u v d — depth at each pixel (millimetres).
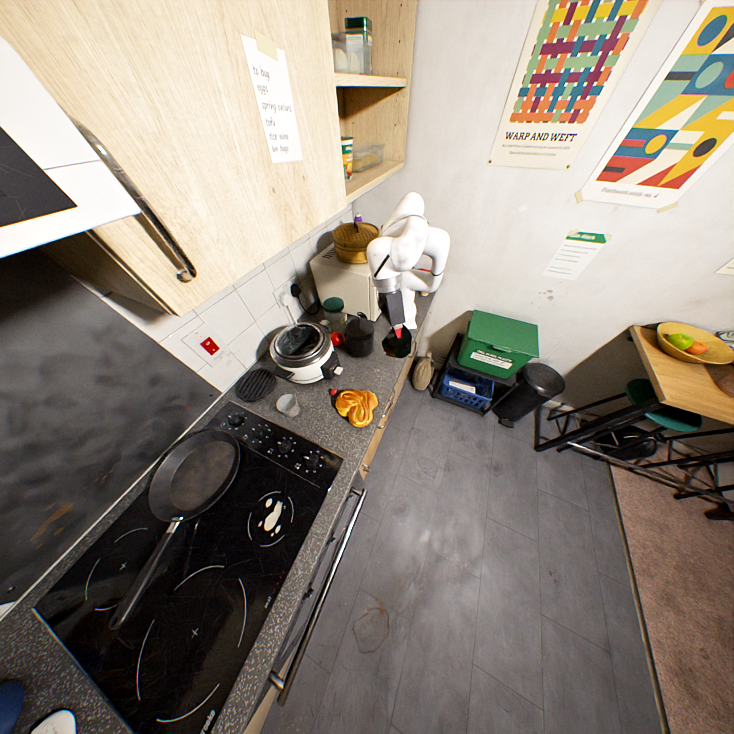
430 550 1200
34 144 113
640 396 1095
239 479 629
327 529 561
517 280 1129
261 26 301
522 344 1132
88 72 194
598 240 886
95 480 541
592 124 688
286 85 358
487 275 1174
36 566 493
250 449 681
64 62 183
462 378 1849
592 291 1028
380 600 1083
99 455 532
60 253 331
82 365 457
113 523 566
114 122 216
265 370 861
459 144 845
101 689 409
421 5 658
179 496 599
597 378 1367
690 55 554
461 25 655
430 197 1015
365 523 1275
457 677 941
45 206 120
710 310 904
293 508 585
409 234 454
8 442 403
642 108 633
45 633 455
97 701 404
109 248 243
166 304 308
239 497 601
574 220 872
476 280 1219
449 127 823
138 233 256
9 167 108
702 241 775
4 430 394
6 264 345
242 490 612
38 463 445
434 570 1150
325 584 627
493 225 995
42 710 399
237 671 421
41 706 401
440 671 950
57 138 118
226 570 510
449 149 868
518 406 1478
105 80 204
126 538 547
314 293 1140
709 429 1310
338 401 745
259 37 302
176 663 427
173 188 272
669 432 1447
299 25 347
